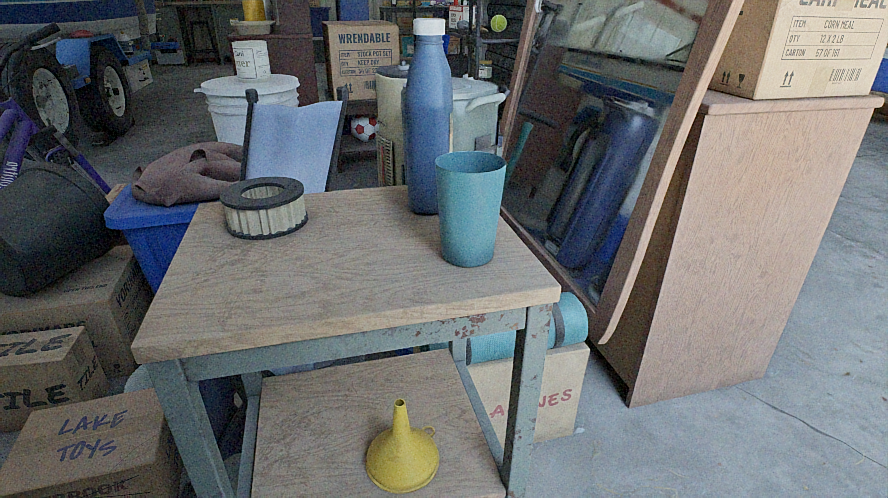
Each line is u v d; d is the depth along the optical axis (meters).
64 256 1.280
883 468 1.119
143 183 1.289
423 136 0.584
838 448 1.173
